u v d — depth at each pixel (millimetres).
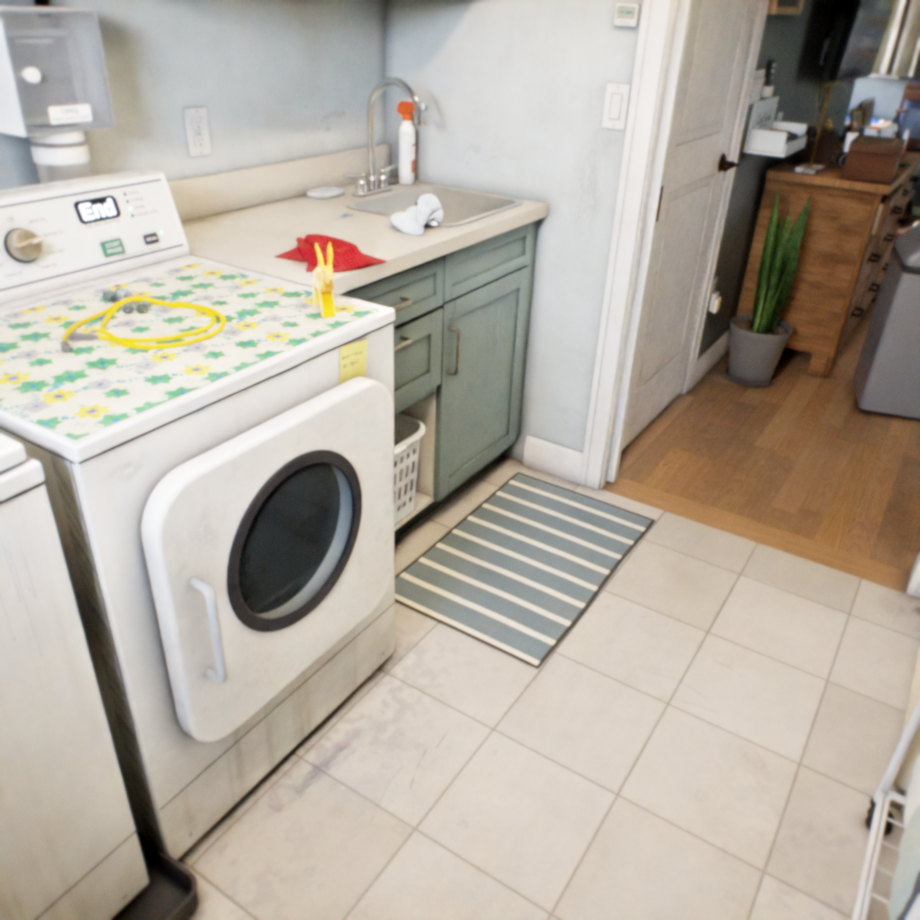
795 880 1523
